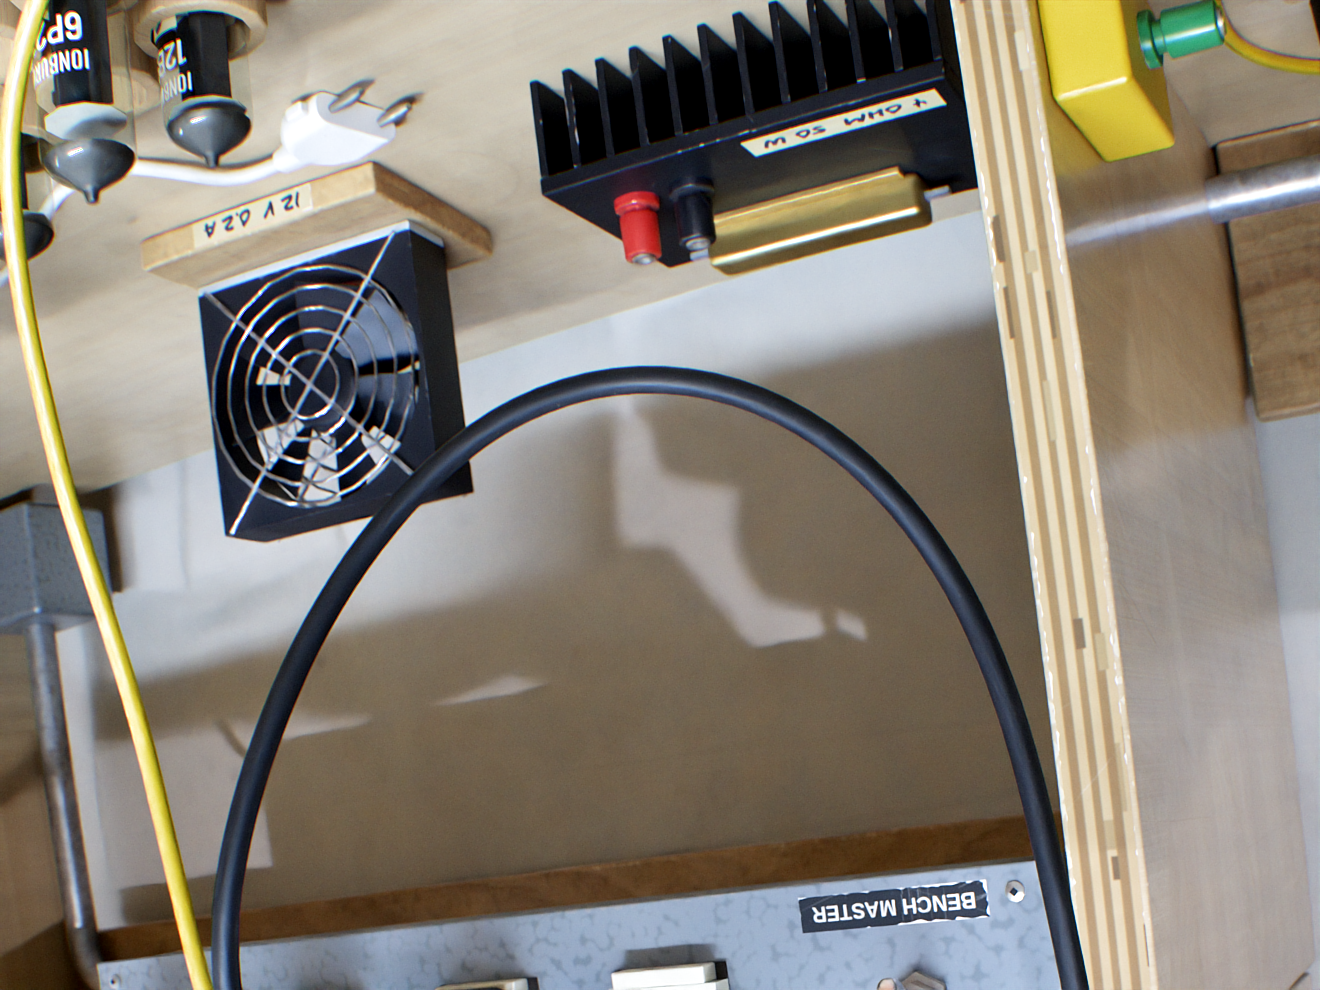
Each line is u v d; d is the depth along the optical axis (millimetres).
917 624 683
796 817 723
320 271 545
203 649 866
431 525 786
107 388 685
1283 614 615
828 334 679
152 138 452
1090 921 376
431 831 814
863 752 704
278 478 551
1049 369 359
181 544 863
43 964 878
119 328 612
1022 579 660
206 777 879
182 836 894
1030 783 332
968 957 387
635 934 427
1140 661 380
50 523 819
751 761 728
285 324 558
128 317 602
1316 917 629
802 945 406
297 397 552
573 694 764
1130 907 371
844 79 441
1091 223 378
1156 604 401
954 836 650
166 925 857
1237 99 527
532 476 756
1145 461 405
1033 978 380
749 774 730
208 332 555
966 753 683
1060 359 357
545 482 753
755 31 441
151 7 339
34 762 879
